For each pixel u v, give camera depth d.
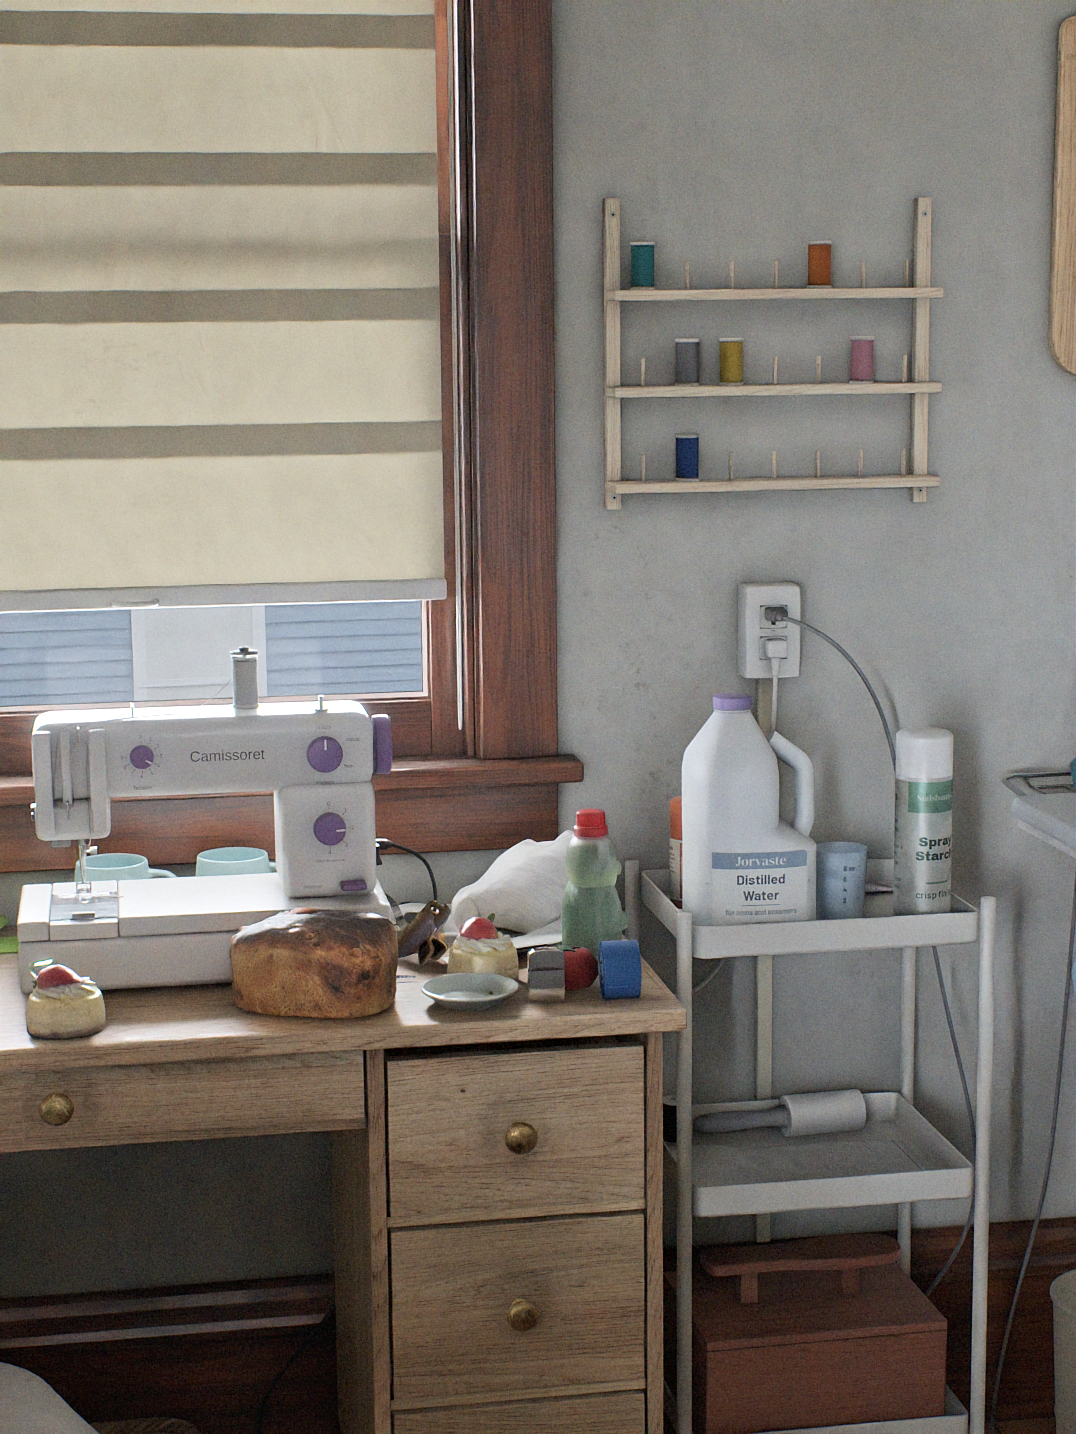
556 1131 2.581
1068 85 3.004
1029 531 3.115
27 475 2.899
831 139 2.990
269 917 2.646
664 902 2.919
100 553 2.929
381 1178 2.558
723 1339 2.896
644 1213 2.628
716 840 2.787
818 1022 3.173
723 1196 2.832
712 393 2.948
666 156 2.958
